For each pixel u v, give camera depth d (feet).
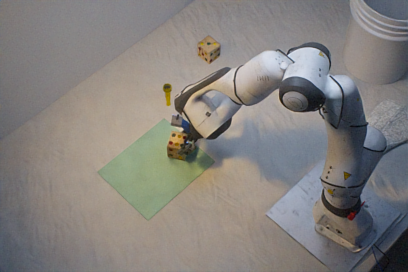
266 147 7.400
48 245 6.692
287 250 6.685
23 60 6.881
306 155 7.344
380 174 7.212
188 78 7.963
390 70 7.677
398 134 7.440
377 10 8.036
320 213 6.636
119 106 7.711
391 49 7.328
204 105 6.212
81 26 7.260
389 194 7.069
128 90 7.848
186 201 6.997
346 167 5.681
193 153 7.329
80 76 7.827
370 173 6.116
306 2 8.726
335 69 8.066
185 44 8.278
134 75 7.982
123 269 6.551
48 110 7.668
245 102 5.720
